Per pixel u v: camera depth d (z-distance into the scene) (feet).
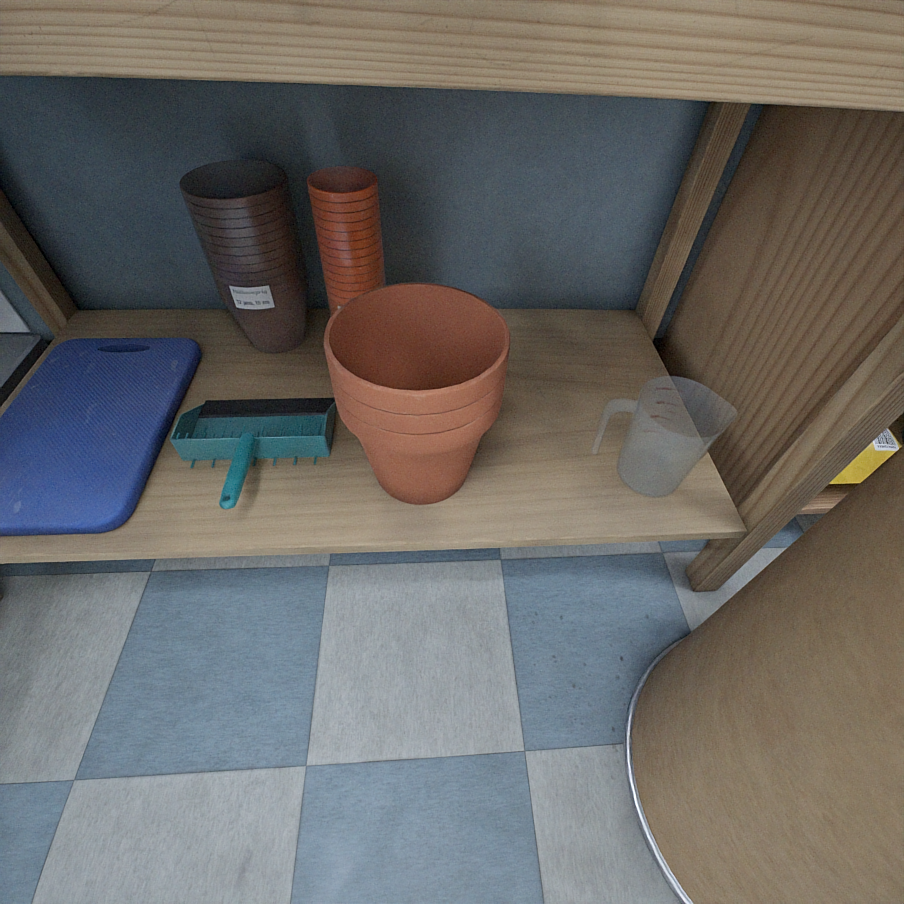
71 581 2.622
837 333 2.139
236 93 2.370
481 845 1.990
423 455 1.892
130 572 2.674
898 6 0.770
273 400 2.673
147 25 0.730
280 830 1.986
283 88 2.369
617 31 0.777
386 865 1.933
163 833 1.958
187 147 2.532
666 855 1.914
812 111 2.240
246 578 2.690
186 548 2.077
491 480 2.399
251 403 2.644
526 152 2.671
